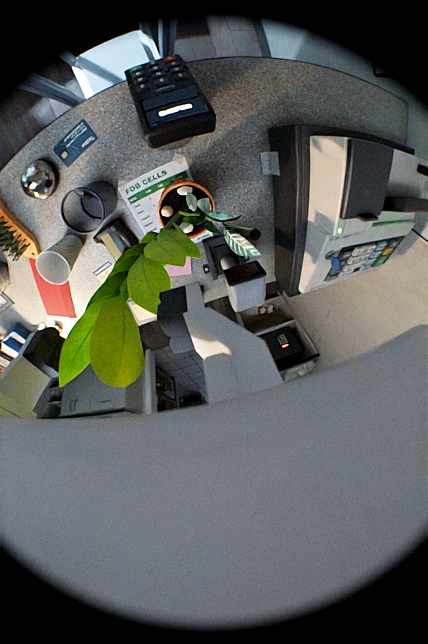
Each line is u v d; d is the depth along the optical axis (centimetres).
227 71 12.6
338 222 22.3
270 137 22.9
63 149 17.2
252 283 28.7
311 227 29.6
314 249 31.7
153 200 30.8
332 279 39.1
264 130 22.5
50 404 178.9
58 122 12.8
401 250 40.6
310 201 26.1
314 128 15.9
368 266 37.1
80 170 21.7
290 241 35.7
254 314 199.9
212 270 45.3
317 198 23.9
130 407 159.4
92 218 28.9
